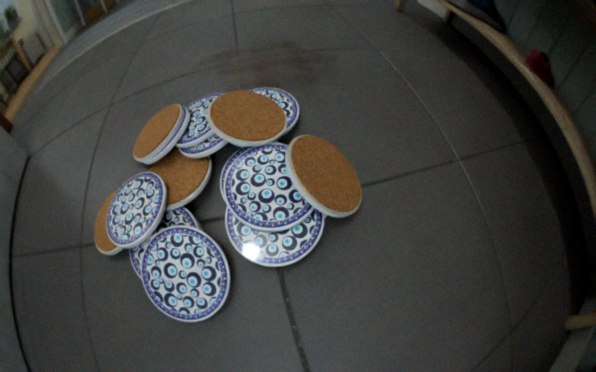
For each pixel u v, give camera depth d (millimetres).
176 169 242
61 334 134
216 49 389
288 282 207
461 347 161
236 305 196
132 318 176
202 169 239
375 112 308
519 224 228
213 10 516
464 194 251
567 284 154
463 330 172
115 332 163
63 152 281
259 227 195
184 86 335
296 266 215
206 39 415
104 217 214
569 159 259
